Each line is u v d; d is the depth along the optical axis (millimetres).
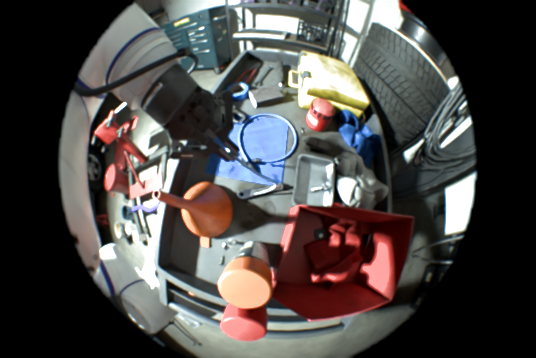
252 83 495
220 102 173
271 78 513
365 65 492
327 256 240
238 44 1586
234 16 1083
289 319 177
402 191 467
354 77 394
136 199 901
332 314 104
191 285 191
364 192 294
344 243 276
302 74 371
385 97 461
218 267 264
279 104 452
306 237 299
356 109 384
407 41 155
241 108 440
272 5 679
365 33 843
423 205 1033
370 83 508
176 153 165
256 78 510
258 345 441
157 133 1306
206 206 254
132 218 843
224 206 295
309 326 579
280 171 363
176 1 568
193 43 1083
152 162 1166
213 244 287
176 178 297
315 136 409
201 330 477
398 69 299
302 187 348
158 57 74
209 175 353
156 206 828
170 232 271
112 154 1173
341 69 407
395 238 182
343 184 319
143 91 85
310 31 943
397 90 373
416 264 670
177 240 279
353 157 333
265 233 306
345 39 1089
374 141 370
